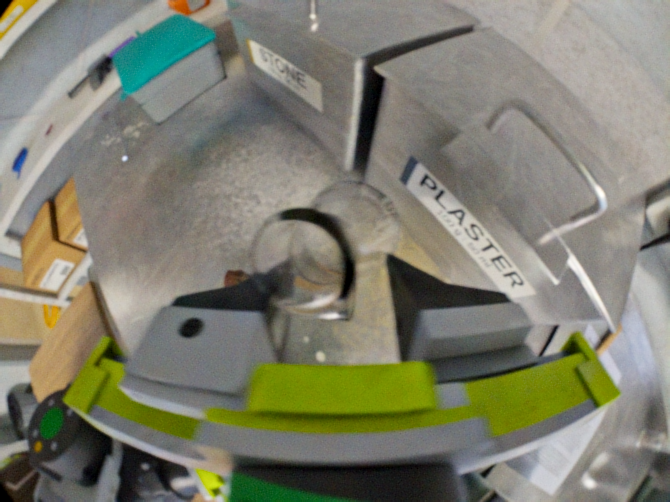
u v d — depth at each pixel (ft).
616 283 0.356
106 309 1.021
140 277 0.889
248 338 0.208
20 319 3.152
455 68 0.476
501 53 0.525
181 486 0.346
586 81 0.463
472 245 0.654
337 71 0.574
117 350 0.226
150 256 0.914
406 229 0.931
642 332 0.742
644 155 0.413
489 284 0.703
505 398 0.179
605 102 0.448
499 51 0.527
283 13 0.527
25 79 0.708
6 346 1.910
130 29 1.342
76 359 0.856
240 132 1.078
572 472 0.673
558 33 0.423
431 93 0.443
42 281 1.627
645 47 0.225
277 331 0.289
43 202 1.739
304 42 0.563
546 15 0.406
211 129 1.083
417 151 0.583
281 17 0.520
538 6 0.401
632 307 0.778
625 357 0.841
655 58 0.216
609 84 0.394
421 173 0.631
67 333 0.887
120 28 1.243
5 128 0.778
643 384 0.780
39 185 1.568
